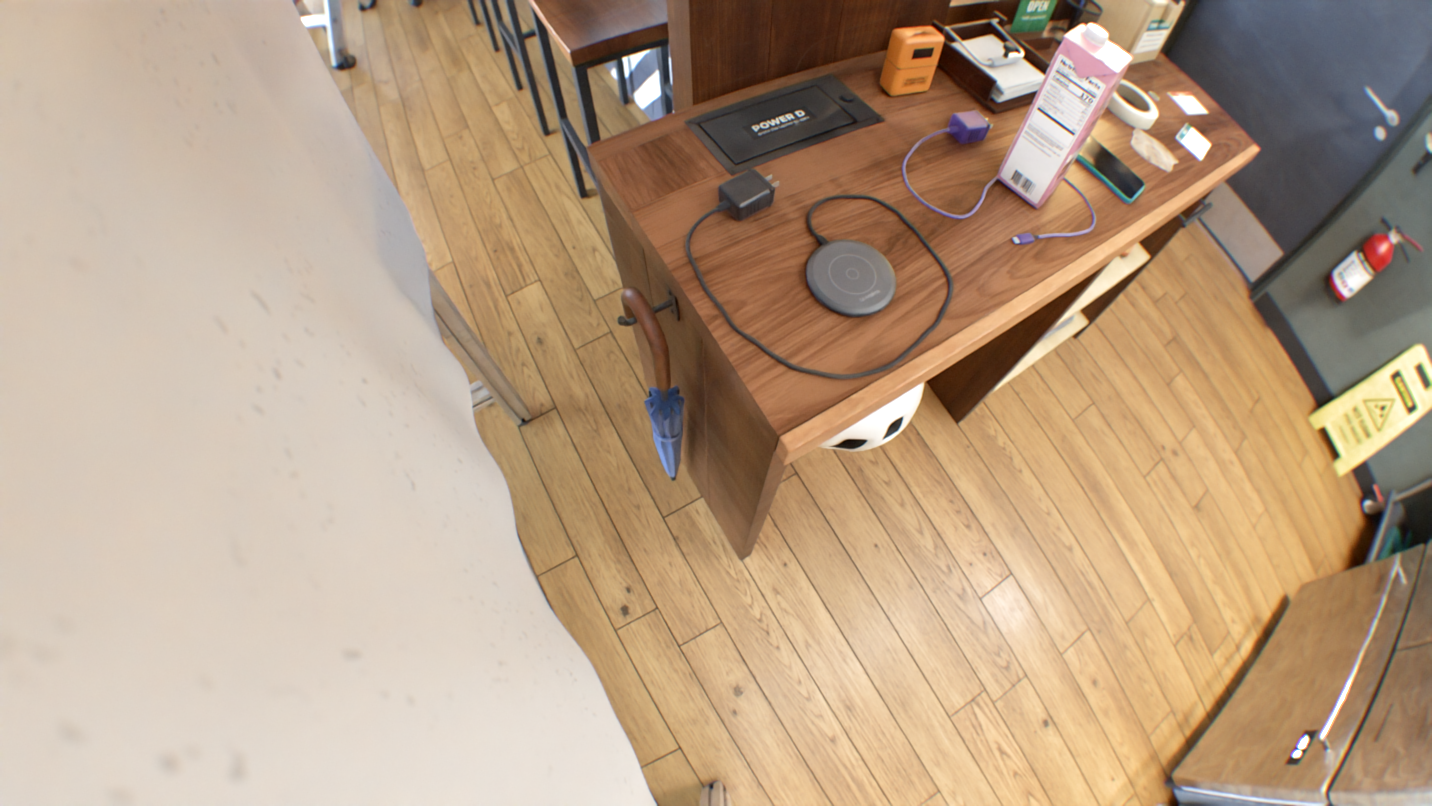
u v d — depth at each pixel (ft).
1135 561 4.128
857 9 2.209
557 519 4.387
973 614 4.037
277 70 1.116
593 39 3.079
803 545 4.297
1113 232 2.010
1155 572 4.073
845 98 2.258
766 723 3.761
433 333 1.872
